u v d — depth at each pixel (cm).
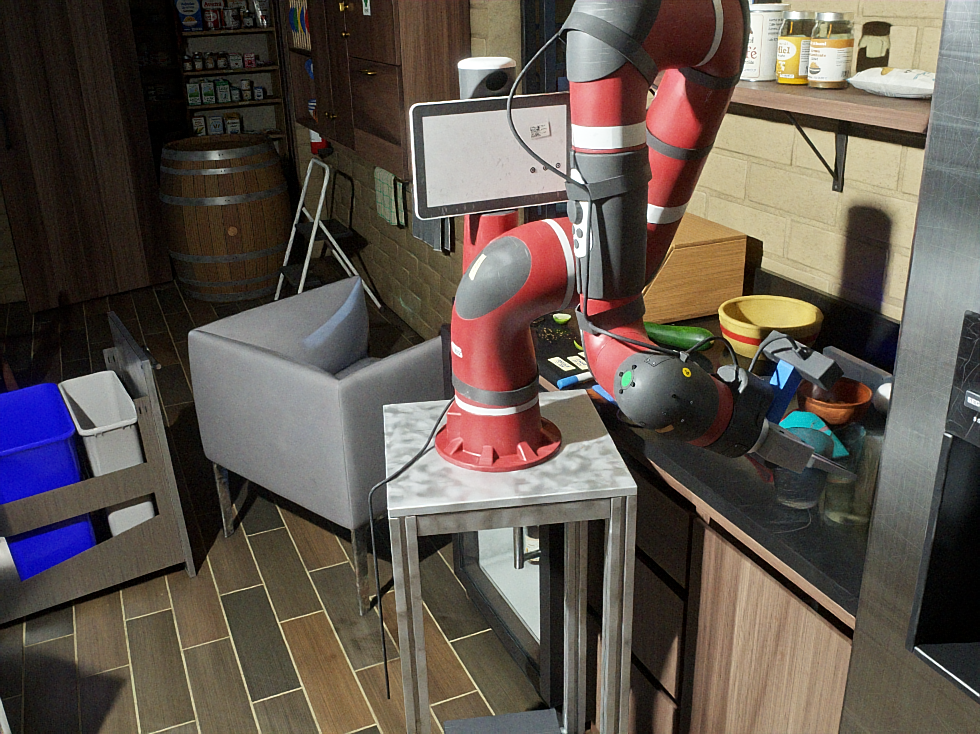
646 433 163.2
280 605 270.0
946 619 99.1
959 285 85.0
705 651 154.9
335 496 249.8
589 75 104.2
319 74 440.9
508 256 130.9
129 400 274.5
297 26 482.2
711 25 106.3
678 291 210.3
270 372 252.8
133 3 729.1
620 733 158.9
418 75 343.4
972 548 96.5
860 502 139.9
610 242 111.5
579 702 197.5
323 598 272.6
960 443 89.5
